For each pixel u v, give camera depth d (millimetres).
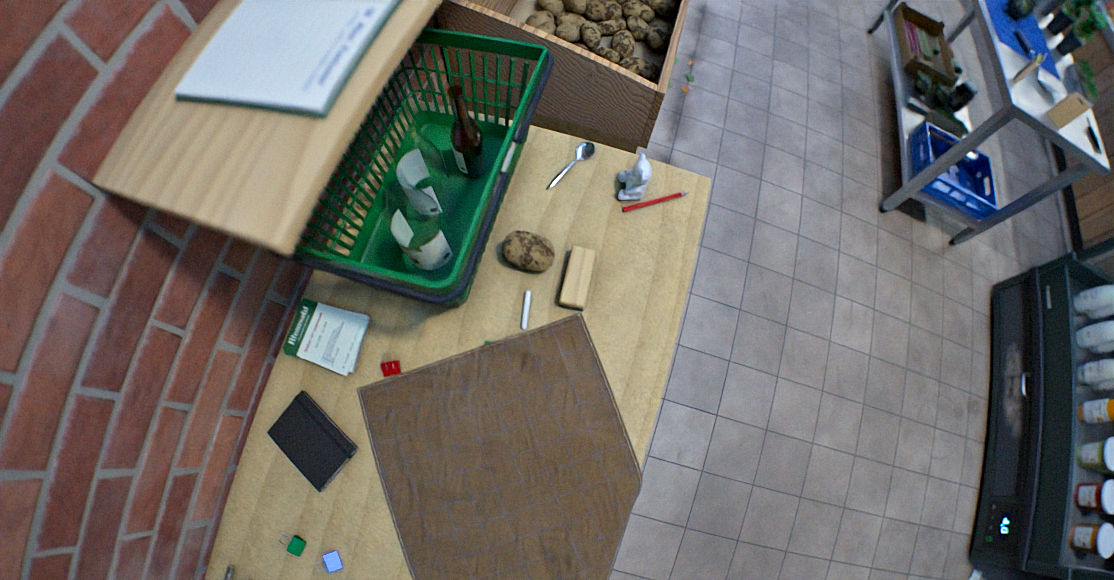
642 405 754
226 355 651
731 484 1417
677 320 795
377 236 832
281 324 789
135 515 495
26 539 318
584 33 1171
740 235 1663
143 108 370
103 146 346
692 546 1362
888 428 1459
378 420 742
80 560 397
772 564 1338
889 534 1349
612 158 884
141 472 502
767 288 1606
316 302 787
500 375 766
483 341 783
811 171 1754
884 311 1585
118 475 461
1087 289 1224
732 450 1448
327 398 752
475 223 582
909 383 1505
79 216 343
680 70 1890
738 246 1650
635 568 1344
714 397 1497
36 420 330
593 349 779
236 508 692
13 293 286
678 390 1504
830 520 1373
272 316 752
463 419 745
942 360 1529
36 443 332
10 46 217
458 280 580
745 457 1441
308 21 381
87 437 403
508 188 863
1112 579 715
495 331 787
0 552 284
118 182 344
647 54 1233
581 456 730
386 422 742
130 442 475
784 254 1644
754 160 1760
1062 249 1695
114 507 455
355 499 706
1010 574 1268
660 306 802
